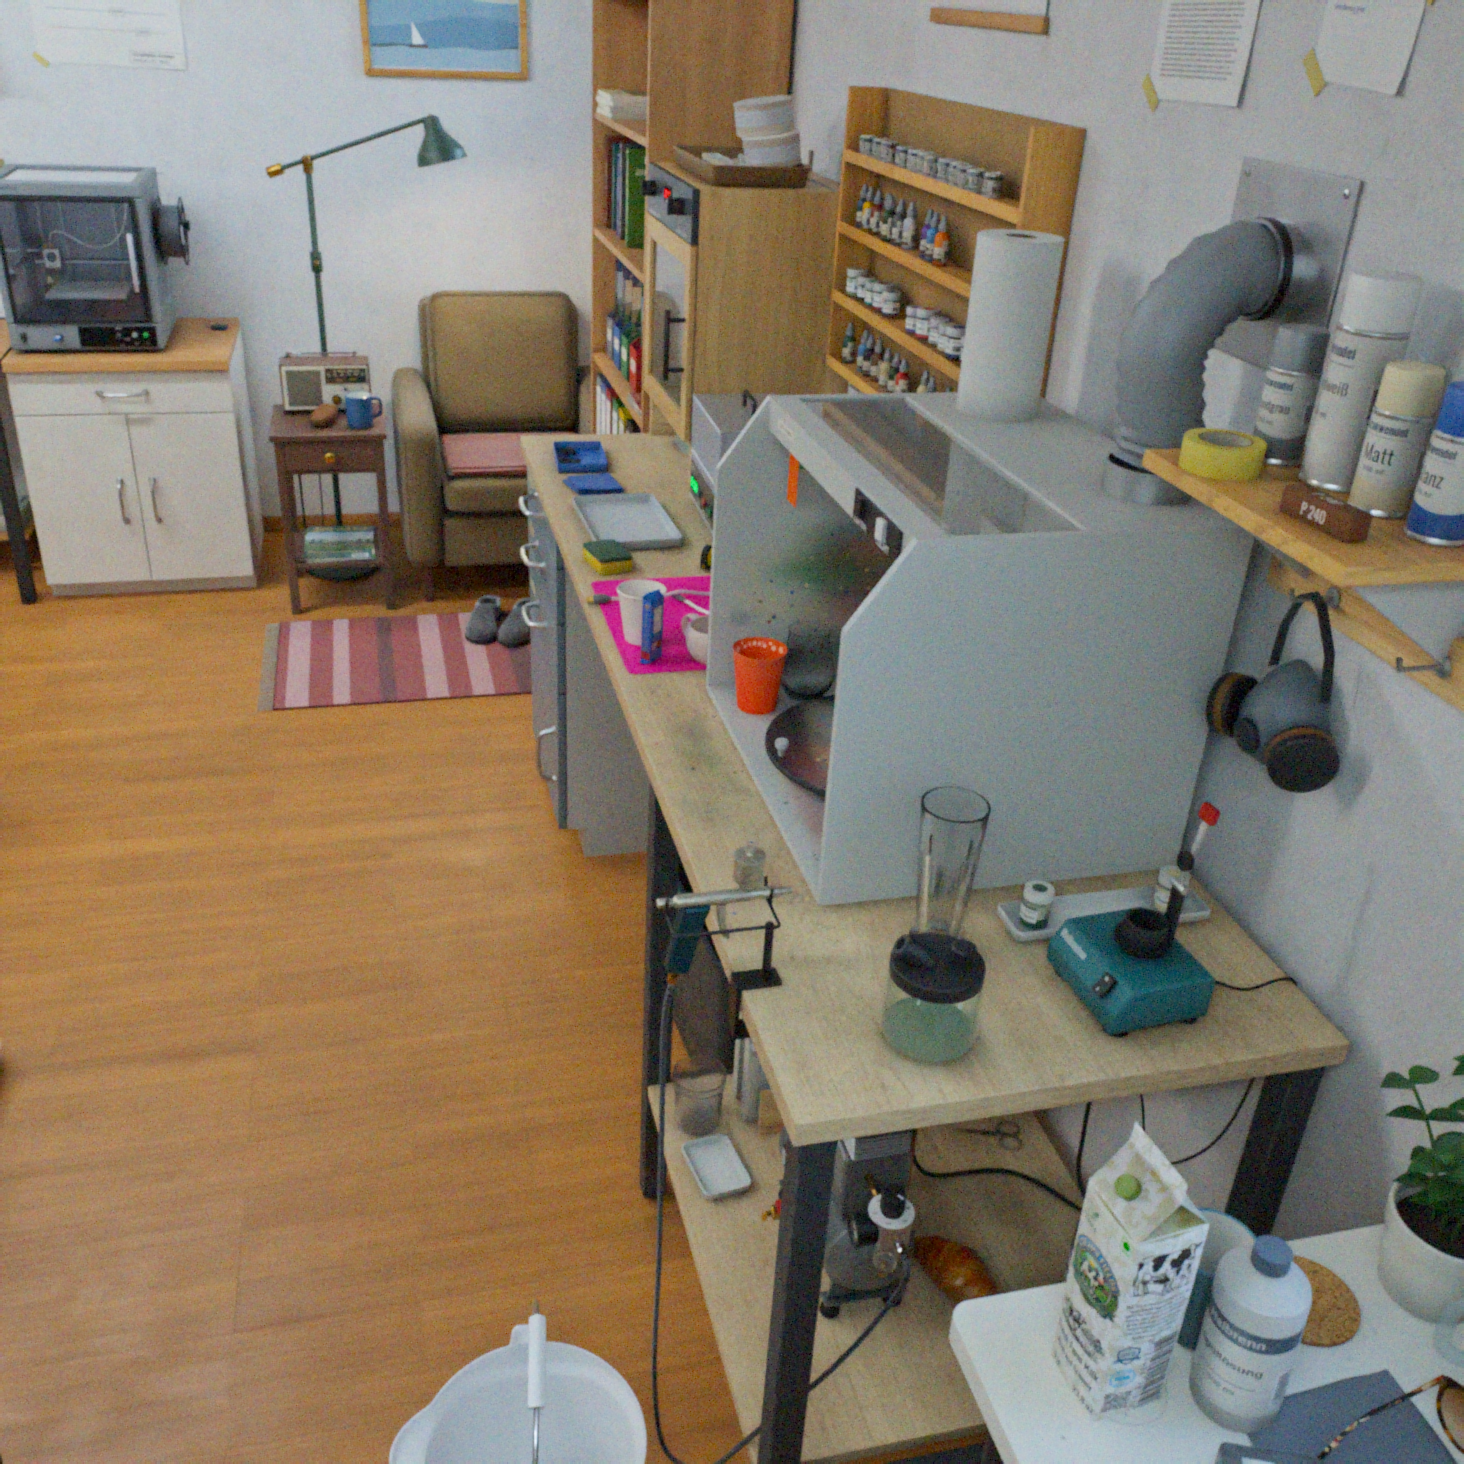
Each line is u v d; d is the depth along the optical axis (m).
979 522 2.023
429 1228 2.256
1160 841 1.708
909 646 1.485
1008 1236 1.968
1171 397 1.517
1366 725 1.446
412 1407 1.972
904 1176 1.757
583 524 2.707
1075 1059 1.408
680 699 2.080
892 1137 1.717
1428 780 1.365
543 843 3.282
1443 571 1.187
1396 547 1.212
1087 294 1.934
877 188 2.652
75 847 3.171
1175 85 1.690
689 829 1.758
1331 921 1.523
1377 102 1.365
